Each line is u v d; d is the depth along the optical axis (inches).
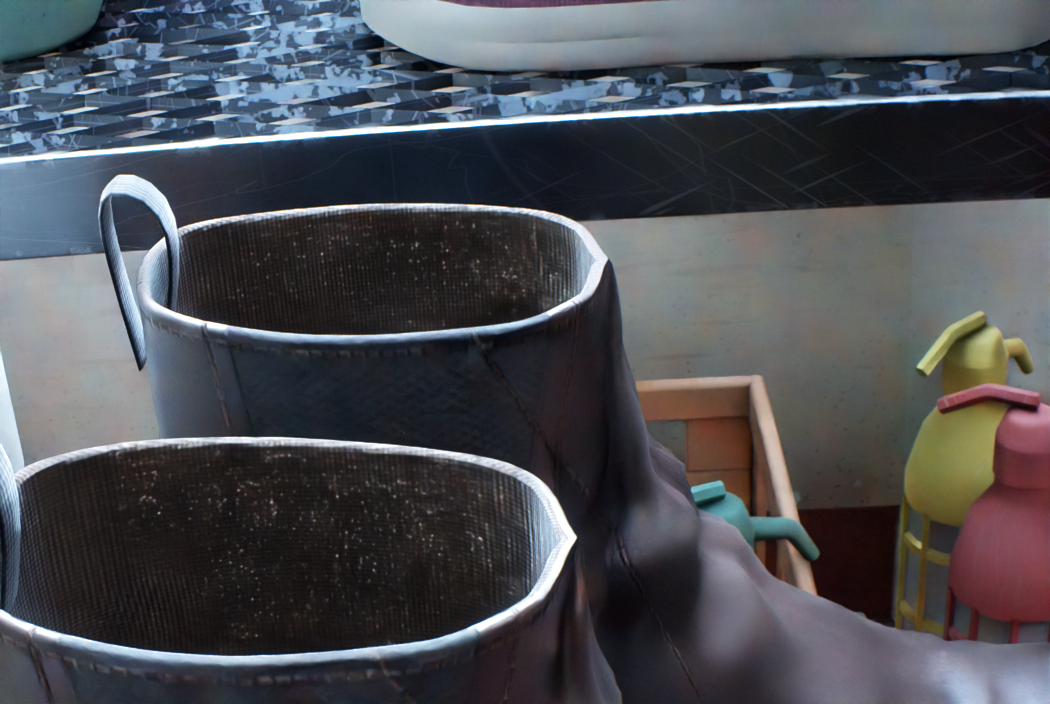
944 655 18.70
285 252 18.14
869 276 53.40
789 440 56.46
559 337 15.69
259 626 15.15
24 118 22.09
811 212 52.72
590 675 12.92
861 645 18.26
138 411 59.30
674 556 16.85
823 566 58.49
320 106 20.78
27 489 14.03
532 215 17.50
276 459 14.30
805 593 18.67
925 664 18.53
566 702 12.90
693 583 17.10
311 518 14.53
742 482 54.65
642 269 54.42
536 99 20.11
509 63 20.71
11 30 23.48
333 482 14.28
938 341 49.25
